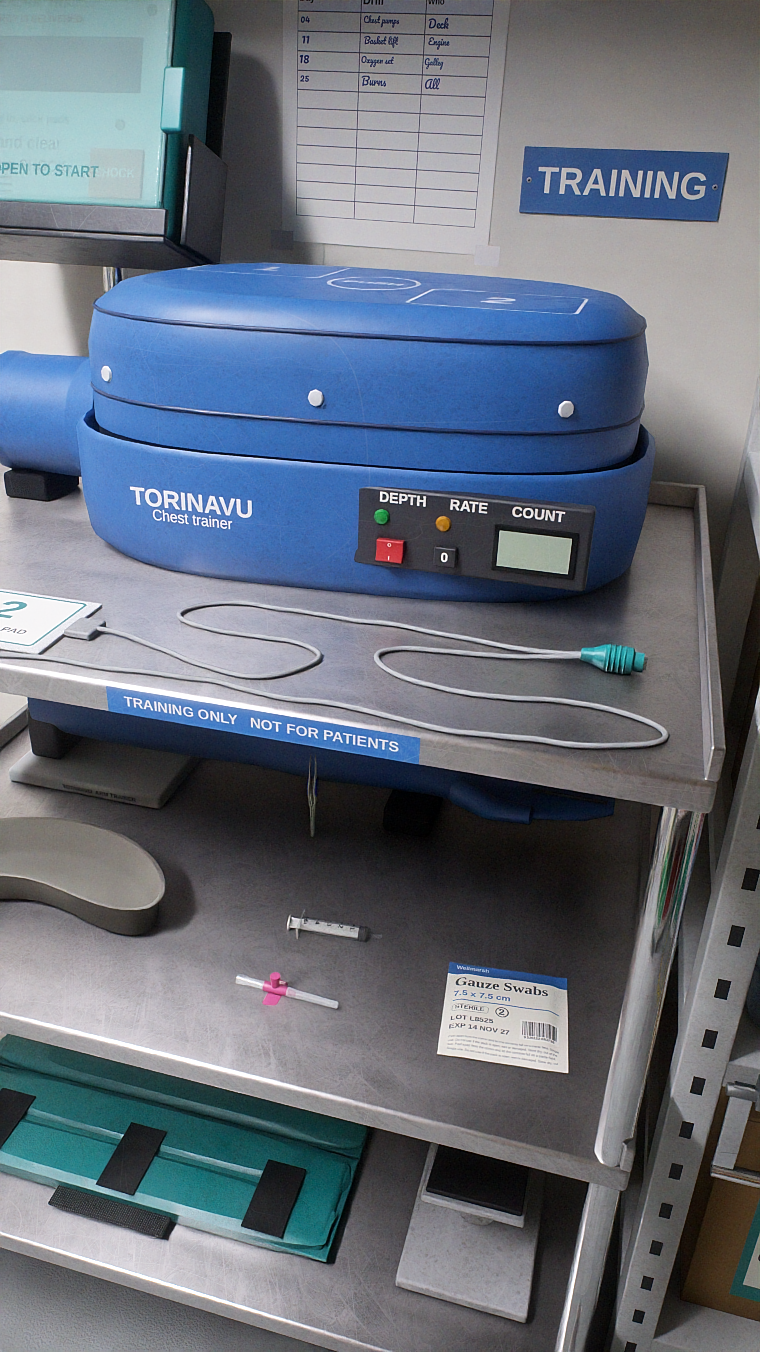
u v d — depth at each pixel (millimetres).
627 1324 910
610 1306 1074
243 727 602
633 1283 883
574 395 682
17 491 926
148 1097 1057
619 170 900
